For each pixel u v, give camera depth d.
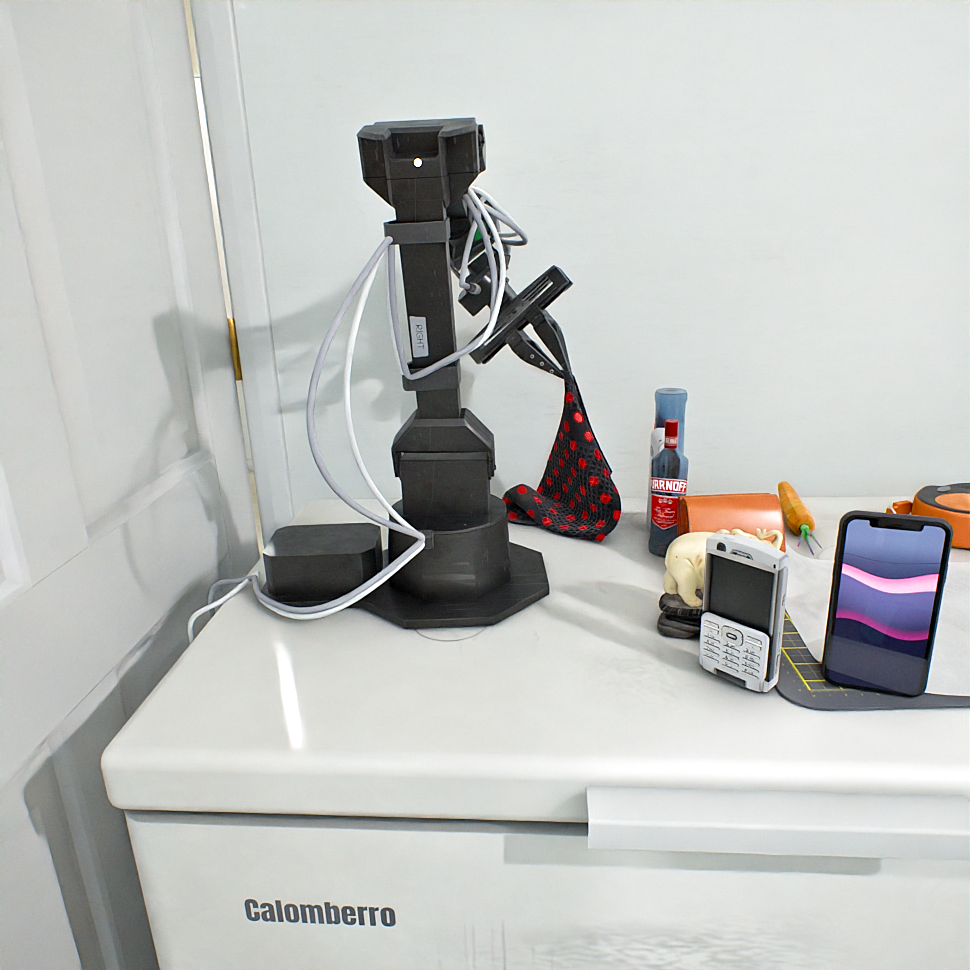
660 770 0.555
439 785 0.569
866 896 0.578
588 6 0.959
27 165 0.707
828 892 0.579
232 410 1.133
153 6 0.913
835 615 0.610
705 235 1.035
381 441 1.164
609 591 0.807
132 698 0.883
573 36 0.971
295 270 1.091
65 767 0.757
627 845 0.532
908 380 1.077
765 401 1.101
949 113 0.967
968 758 0.549
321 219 1.066
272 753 0.582
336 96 1.014
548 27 0.970
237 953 0.646
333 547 0.799
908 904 0.577
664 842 0.528
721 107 0.984
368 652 0.710
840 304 1.051
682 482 0.852
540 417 1.134
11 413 0.676
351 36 0.990
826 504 1.019
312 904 0.622
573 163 1.019
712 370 1.093
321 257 1.083
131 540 0.865
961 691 0.616
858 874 0.572
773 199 1.015
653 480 0.862
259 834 0.602
